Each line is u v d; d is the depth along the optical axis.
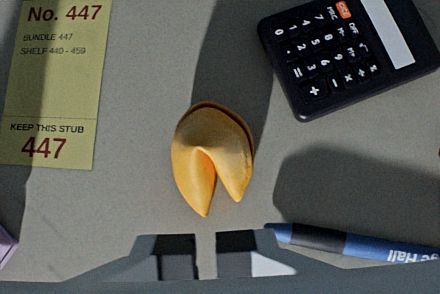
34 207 0.277
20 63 0.294
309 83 0.265
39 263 0.270
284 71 0.268
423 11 0.279
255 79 0.279
